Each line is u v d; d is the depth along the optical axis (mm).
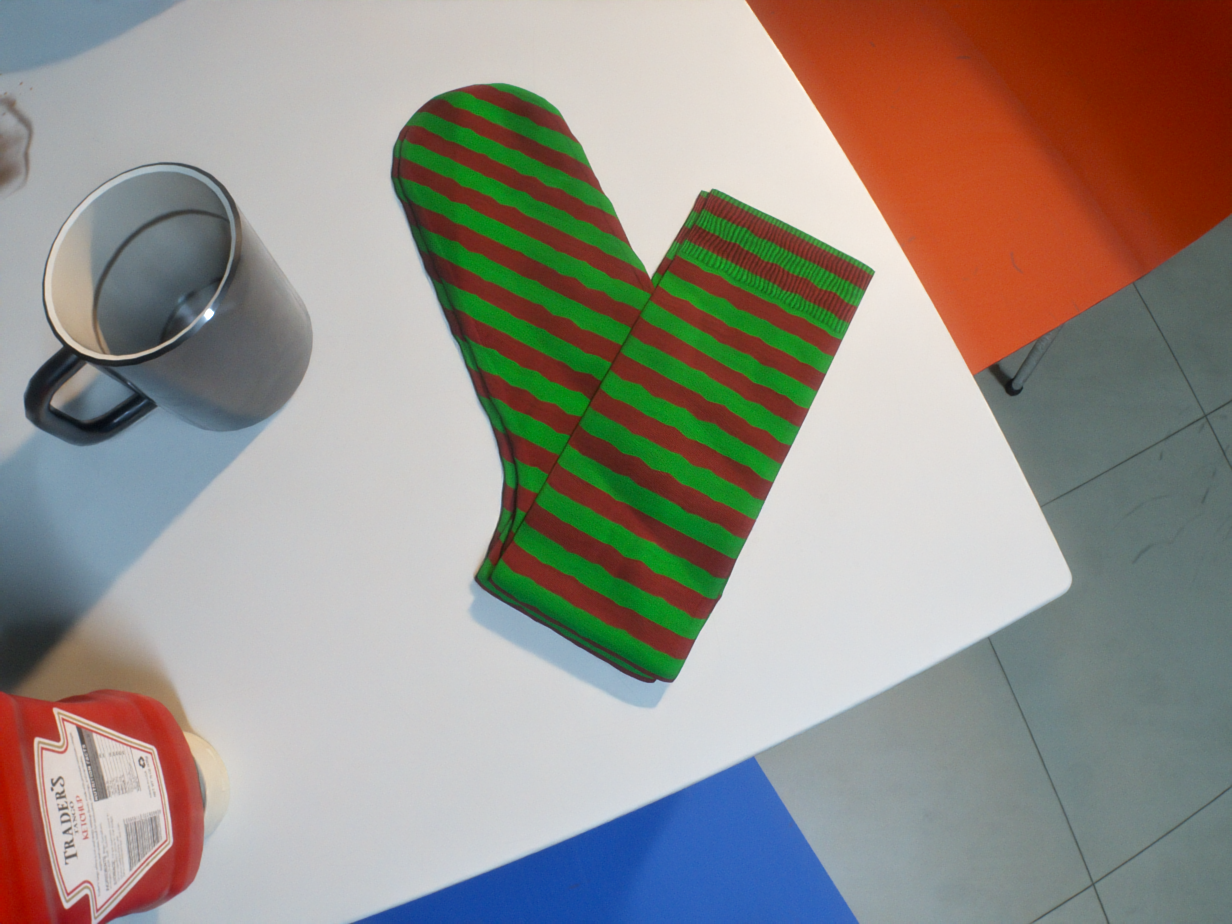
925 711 1055
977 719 1052
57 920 196
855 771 1036
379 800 330
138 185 296
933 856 1009
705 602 344
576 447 358
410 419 368
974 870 1004
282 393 357
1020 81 757
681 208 395
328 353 375
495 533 355
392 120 405
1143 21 645
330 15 422
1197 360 1182
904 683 1063
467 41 417
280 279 330
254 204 393
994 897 995
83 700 264
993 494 364
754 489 356
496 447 366
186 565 351
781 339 375
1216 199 659
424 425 367
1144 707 1056
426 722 338
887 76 755
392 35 418
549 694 342
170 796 277
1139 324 1193
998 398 1158
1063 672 1067
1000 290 702
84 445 327
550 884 581
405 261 386
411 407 369
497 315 375
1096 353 1179
